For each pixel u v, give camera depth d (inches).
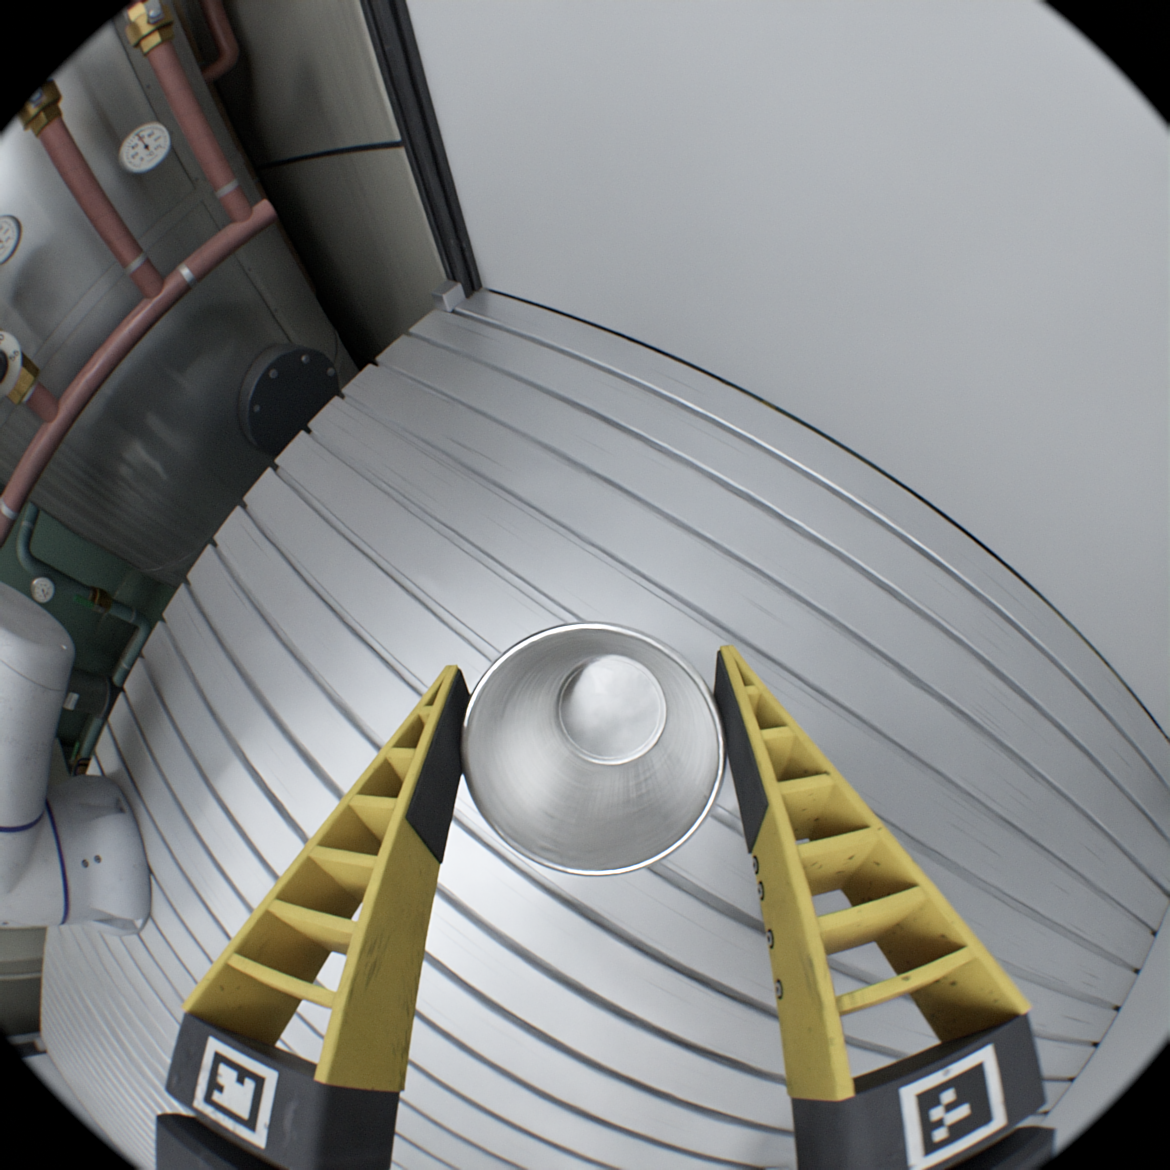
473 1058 8.82
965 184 5.31
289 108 18.92
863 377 12.38
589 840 5.41
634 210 12.11
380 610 14.23
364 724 13.40
